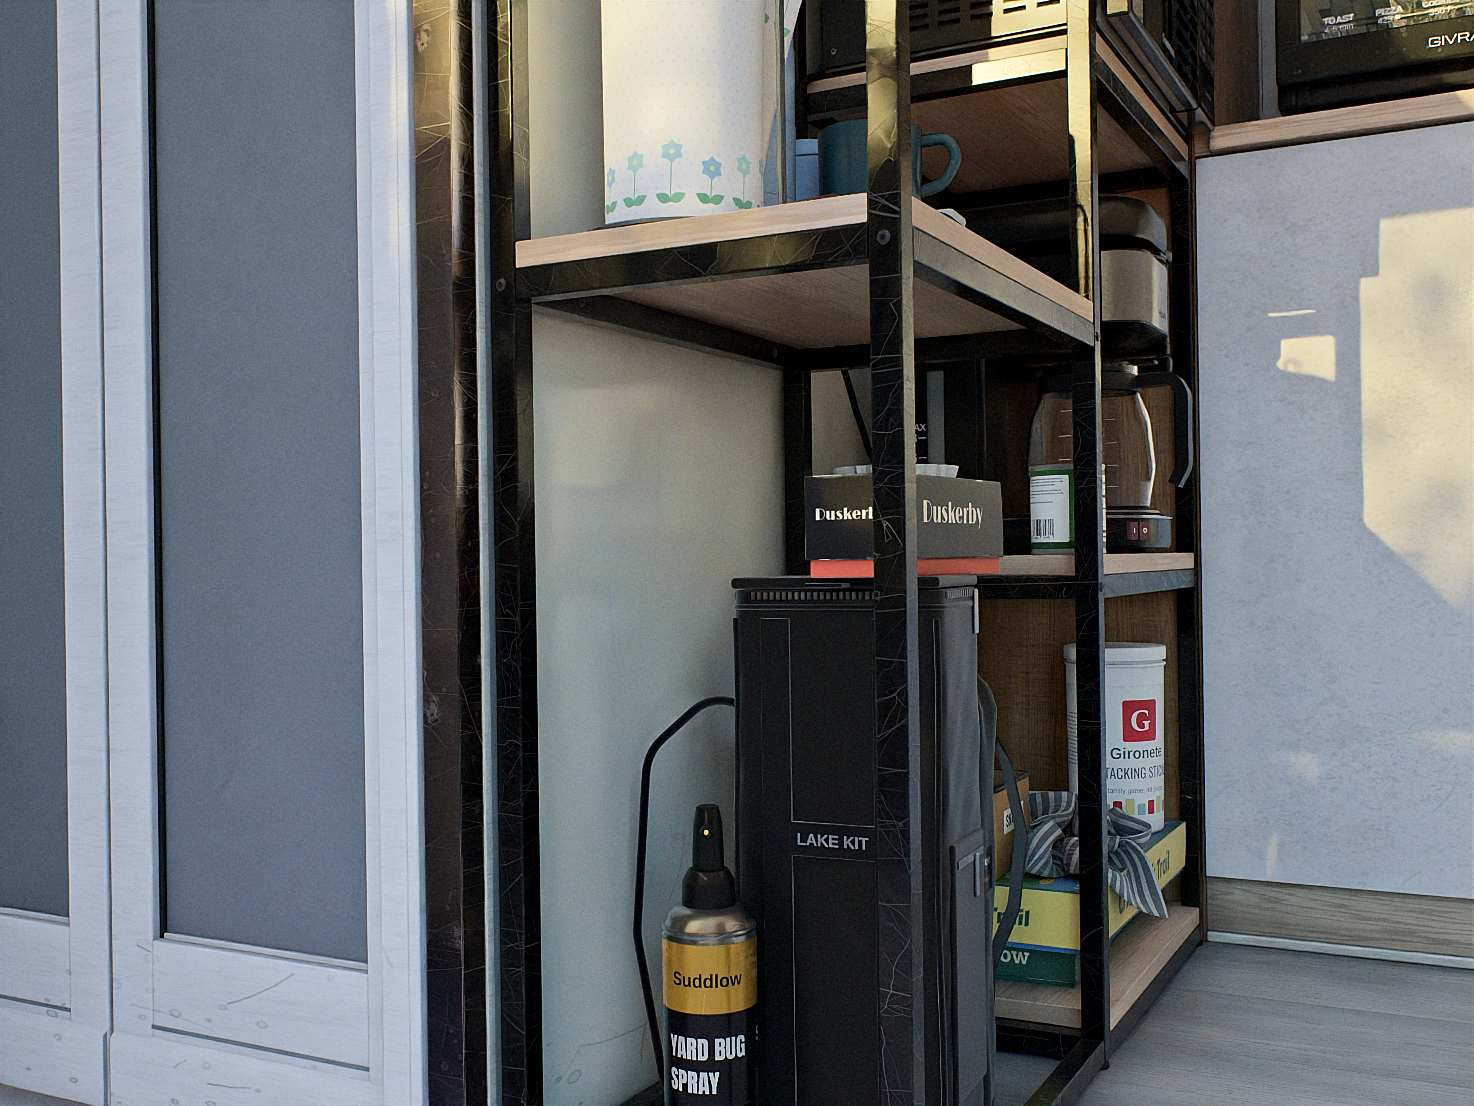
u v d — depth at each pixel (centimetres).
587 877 110.2
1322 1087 121.4
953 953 99.4
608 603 113.3
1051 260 145.3
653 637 119.2
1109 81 132.1
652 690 118.9
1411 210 156.0
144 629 112.4
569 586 108.6
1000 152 160.2
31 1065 118.4
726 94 99.8
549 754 106.0
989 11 132.8
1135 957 145.0
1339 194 159.4
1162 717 158.2
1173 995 147.2
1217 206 165.4
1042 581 128.3
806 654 102.4
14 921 120.0
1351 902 160.5
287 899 107.1
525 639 99.2
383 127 98.8
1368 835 158.3
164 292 112.8
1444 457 154.6
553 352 107.1
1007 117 147.4
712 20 99.1
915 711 86.7
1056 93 139.9
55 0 118.6
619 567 114.7
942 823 98.9
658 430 120.3
